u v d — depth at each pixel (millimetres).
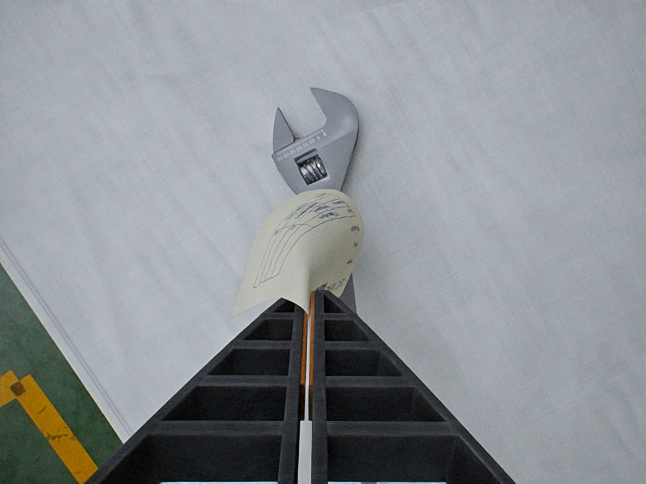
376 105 254
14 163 260
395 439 83
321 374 97
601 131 255
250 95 253
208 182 261
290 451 78
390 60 250
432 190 260
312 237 153
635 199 260
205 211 263
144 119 256
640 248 264
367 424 84
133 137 257
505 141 256
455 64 250
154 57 251
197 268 268
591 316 270
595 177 258
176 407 88
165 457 85
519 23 247
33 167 260
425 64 250
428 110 254
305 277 130
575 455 282
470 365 275
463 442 81
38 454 1193
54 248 267
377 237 264
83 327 273
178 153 258
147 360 276
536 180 259
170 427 83
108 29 249
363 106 254
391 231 264
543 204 261
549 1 245
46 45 251
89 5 248
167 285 269
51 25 249
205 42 250
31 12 248
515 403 278
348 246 181
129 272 268
